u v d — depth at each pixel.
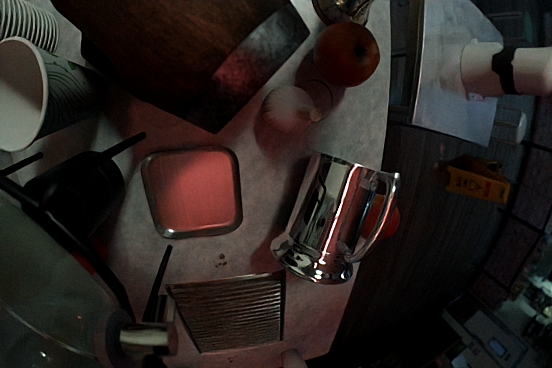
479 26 0.337
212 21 0.079
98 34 0.083
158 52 0.084
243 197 0.258
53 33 0.123
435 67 0.358
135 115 0.193
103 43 0.088
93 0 0.066
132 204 0.227
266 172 0.253
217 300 0.320
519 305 2.660
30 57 0.087
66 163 0.139
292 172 0.261
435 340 2.386
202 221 0.256
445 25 0.322
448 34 0.332
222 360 0.408
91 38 0.091
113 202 0.182
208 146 0.214
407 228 1.803
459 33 0.336
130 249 0.248
